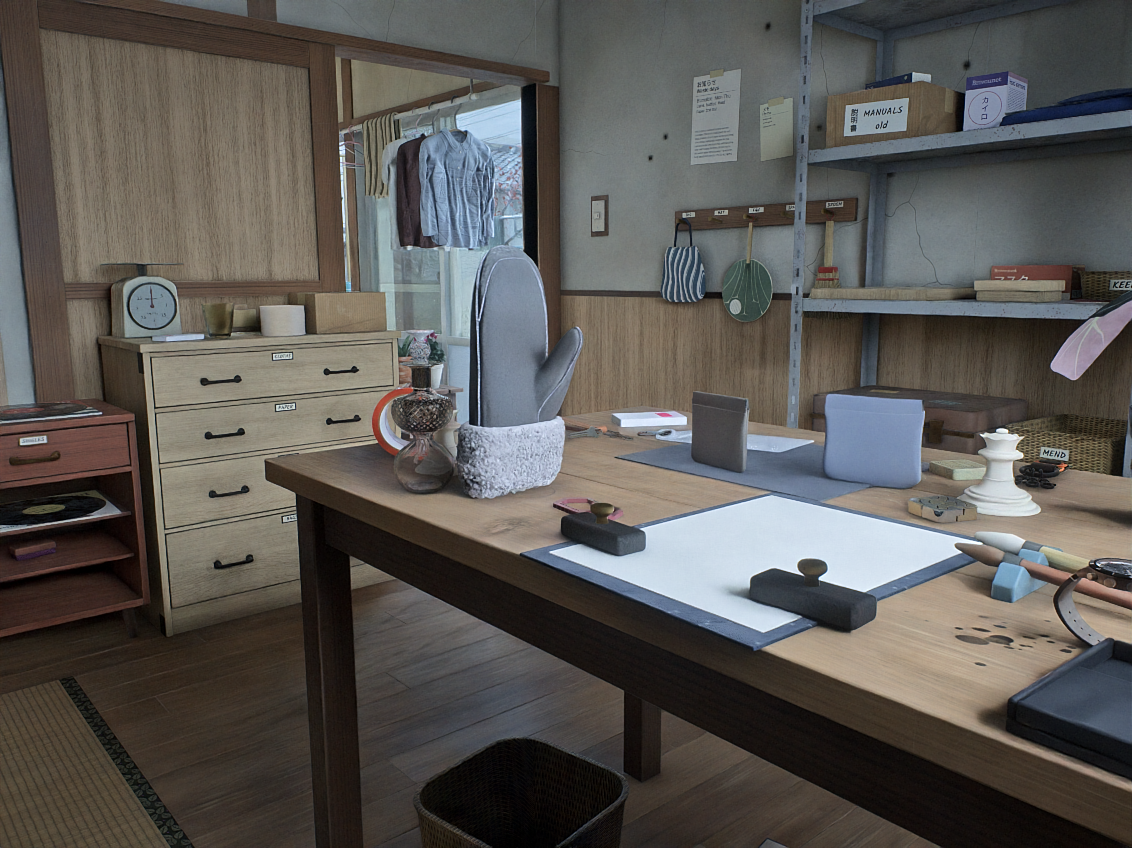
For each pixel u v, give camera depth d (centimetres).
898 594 70.6
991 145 229.1
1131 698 49.7
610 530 80.3
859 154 226.8
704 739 189.2
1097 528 88.3
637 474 113.4
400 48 316.4
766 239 300.2
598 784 129.6
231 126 284.5
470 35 340.1
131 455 234.5
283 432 259.1
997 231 242.8
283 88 293.8
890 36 257.8
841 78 272.8
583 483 108.7
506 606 91.2
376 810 164.8
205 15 273.2
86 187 260.2
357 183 510.2
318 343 262.8
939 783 56.7
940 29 246.7
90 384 266.9
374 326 276.5
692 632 65.6
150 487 239.8
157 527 239.4
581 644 82.6
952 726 50.8
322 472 115.8
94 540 253.9
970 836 55.5
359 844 132.6
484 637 243.1
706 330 324.1
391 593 277.2
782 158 291.9
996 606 68.0
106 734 191.9
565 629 84.2
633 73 337.6
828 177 280.0
